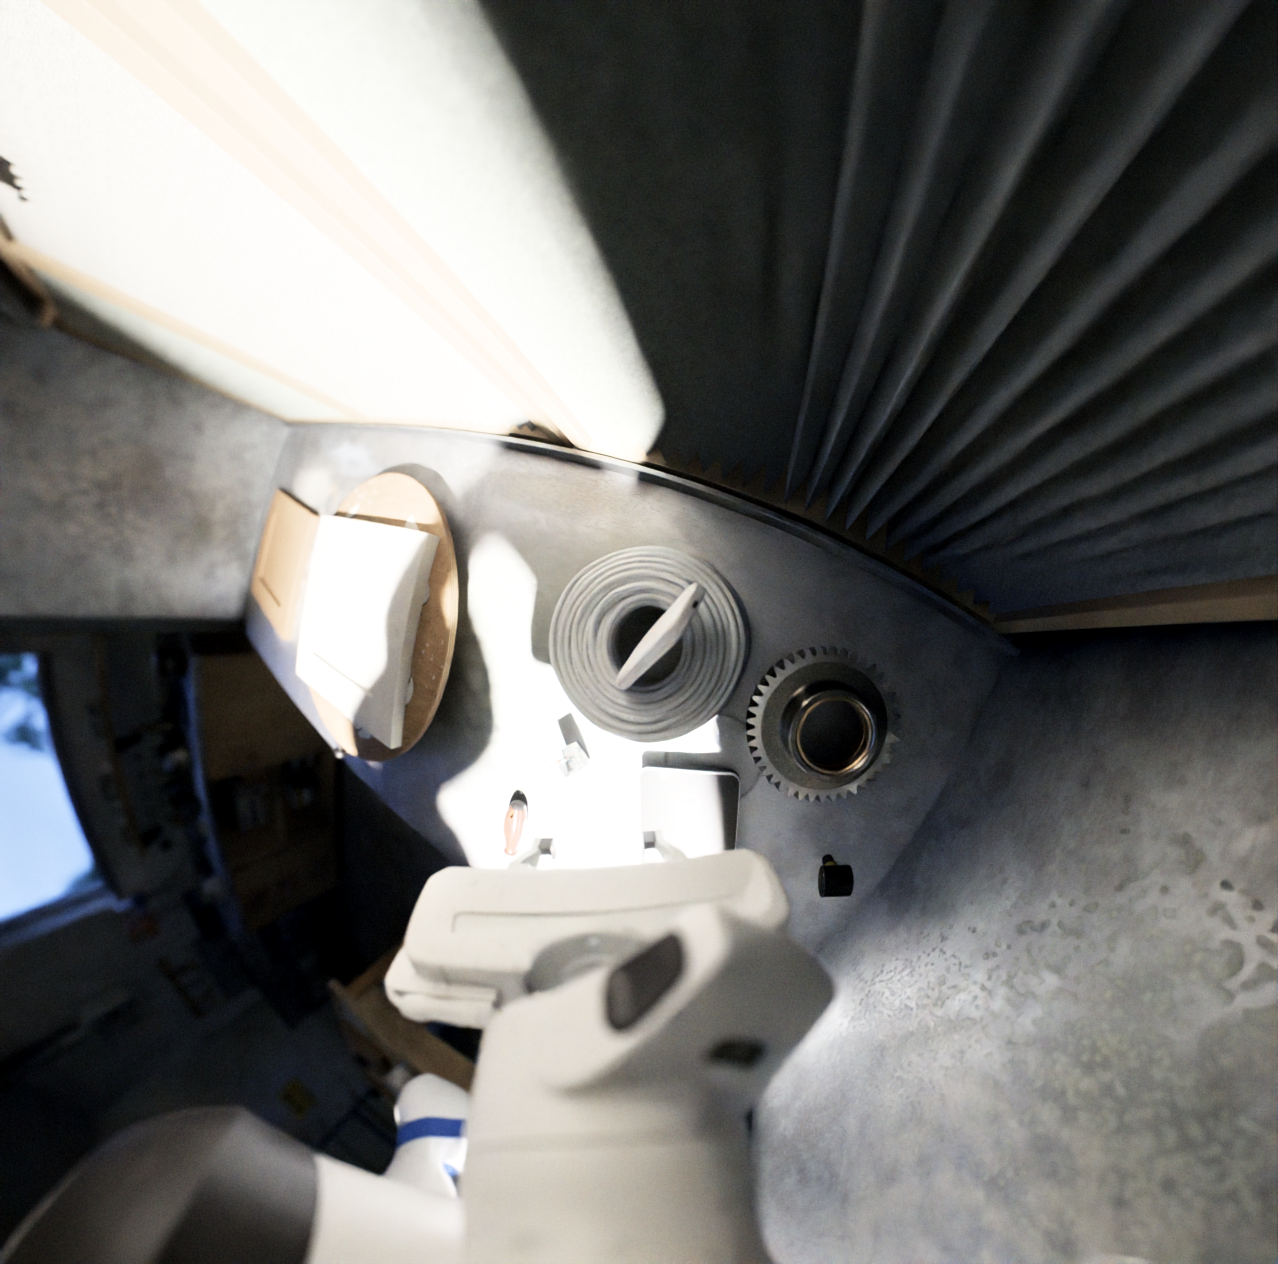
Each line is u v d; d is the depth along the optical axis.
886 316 0.076
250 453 0.409
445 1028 1.364
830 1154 0.123
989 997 0.123
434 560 0.331
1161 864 0.069
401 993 0.101
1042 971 0.102
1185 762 0.072
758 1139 0.184
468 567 0.369
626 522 0.325
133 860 0.645
